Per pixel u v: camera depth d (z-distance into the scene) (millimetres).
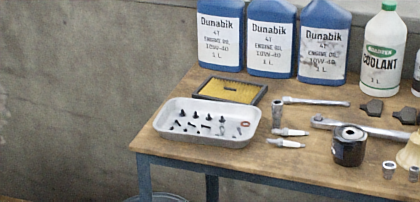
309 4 1482
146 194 1406
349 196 1240
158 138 1366
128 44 1835
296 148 1327
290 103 1475
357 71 1652
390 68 1459
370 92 1500
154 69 1847
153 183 2054
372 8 1592
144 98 1907
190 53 1784
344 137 1241
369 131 1346
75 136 2066
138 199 2028
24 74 2011
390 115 1432
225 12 1539
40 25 1902
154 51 1819
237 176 1304
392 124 1400
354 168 1265
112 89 1929
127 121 1969
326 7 1465
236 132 1376
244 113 1421
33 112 2074
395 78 1479
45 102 2038
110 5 1793
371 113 1426
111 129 2004
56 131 2081
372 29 1438
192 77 1598
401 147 1325
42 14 1881
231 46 1578
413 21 1541
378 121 1411
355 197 1237
